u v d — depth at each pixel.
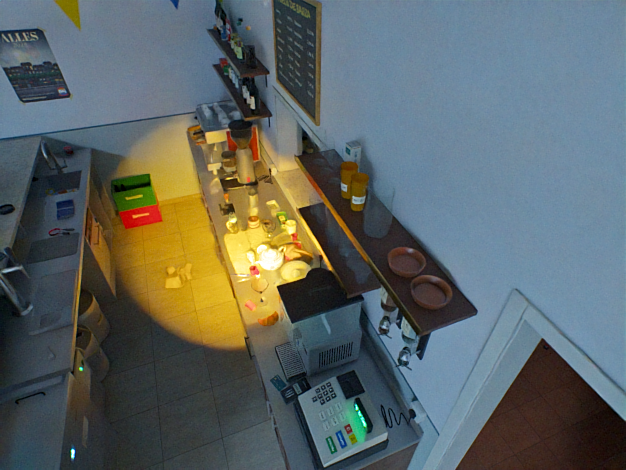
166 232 4.406
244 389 2.998
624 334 0.807
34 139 3.753
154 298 3.674
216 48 3.942
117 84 3.804
